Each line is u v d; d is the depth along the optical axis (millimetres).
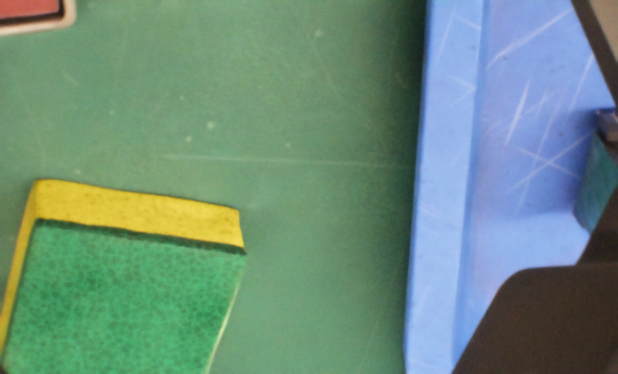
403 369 435
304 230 398
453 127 352
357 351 427
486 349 87
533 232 412
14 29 332
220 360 419
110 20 351
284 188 389
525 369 83
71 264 361
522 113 387
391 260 410
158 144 373
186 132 373
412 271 376
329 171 388
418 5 365
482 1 333
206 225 377
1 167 368
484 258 414
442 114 349
